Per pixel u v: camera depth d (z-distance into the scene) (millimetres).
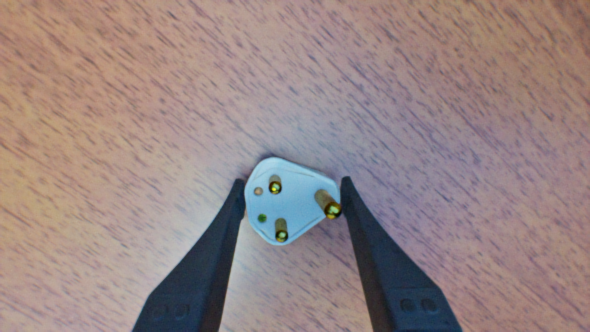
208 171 153
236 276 164
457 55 156
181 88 145
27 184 145
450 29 154
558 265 185
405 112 159
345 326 177
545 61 162
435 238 173
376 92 155
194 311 76
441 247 175
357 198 119
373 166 162
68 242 152
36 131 141
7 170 143
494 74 160
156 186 152
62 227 150
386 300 78
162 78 143
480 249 178
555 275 186
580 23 160
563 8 158
